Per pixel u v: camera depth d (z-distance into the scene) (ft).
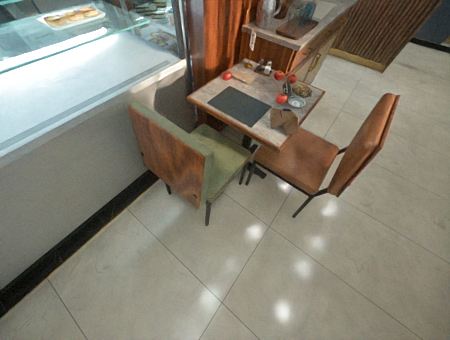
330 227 4.458
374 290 3.765
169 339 3.231
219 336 3.279
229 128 6.209
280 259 4.018
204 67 3.707
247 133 2.812
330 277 3.864
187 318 3.400
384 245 4.272
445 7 9.163
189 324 3.354
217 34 3.503
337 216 4.621
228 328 3.345
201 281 3.732
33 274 3.685
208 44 3.414
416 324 3.485
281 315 3.479
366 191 5.057
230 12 3.456
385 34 7.788
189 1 2.945
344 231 4.417
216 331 3.315
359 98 7.464
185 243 4.123
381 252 4.183
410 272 3.977
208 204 3.246
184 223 4.371
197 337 3.260
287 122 2.714
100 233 4.170
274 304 3.569
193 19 3.121
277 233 4.327
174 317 3.400
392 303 3.654
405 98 7.593
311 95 3.315
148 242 4.104
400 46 7.780
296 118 2.614
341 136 6.209
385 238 4.363
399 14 7.188
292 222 4.489
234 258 3.993
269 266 3.933
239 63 3.900
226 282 3.740
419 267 4.040
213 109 3.035
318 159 3.703
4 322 3.269
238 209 4.620
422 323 3.497
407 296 3.730
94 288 3.597
